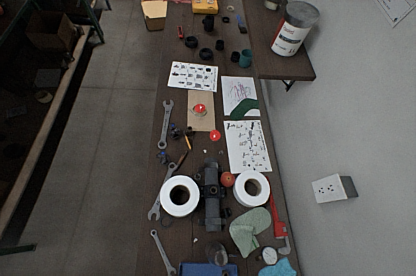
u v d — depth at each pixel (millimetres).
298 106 748
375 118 441
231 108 1006
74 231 1414
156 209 737
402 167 388
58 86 1746
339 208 539
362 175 470
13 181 1341
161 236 703
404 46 393
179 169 829
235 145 906
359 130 480
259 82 1114
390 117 411
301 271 718
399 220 394
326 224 588
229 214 726
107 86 2066
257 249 710
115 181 1606
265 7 807
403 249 389
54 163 1633
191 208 659
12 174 1362
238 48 1240
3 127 1519
